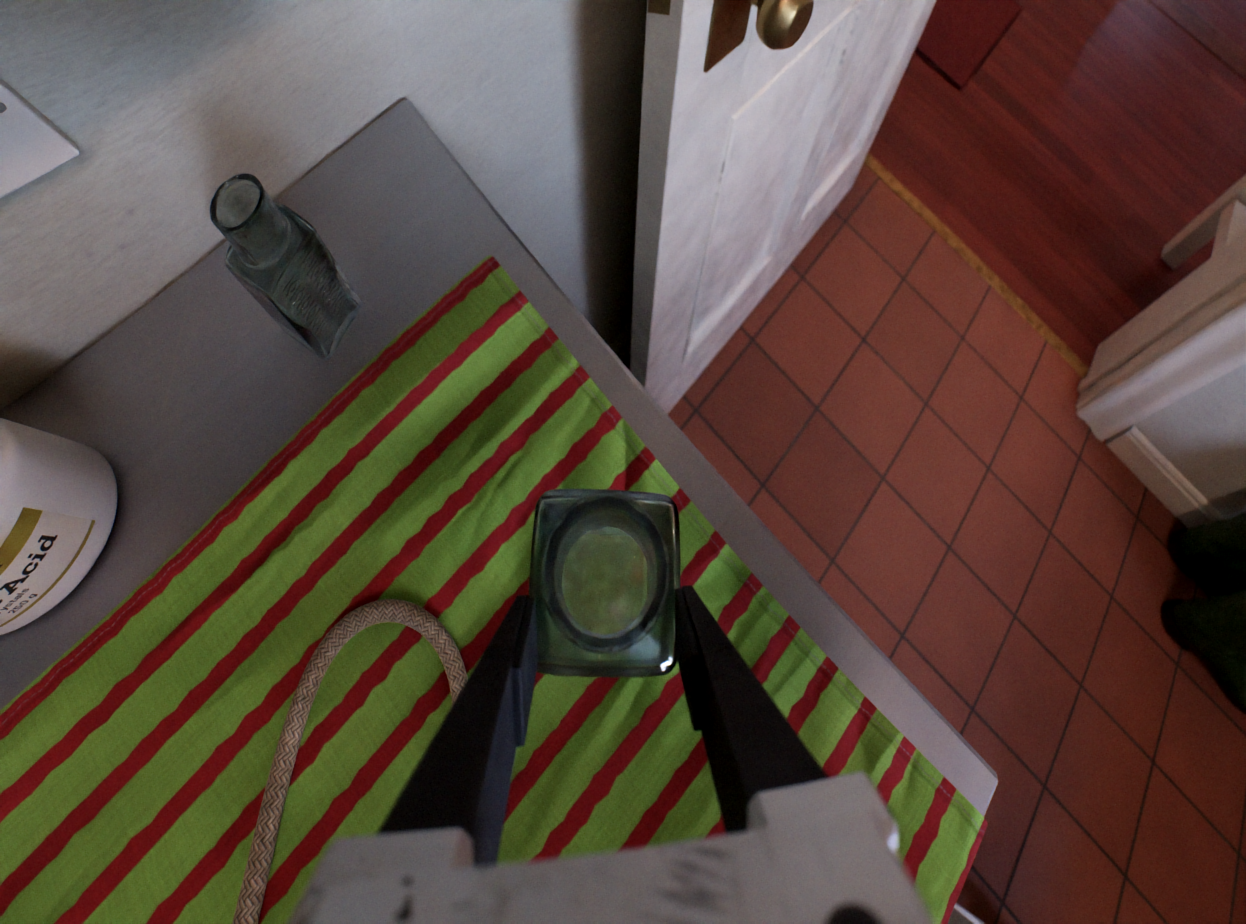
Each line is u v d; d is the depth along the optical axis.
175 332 0.353
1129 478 1.361
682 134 0.548
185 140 0.331
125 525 0.300
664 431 0.376
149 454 0.319
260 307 0.371
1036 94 1.941
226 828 0.251
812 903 0.051
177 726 0.265
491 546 0.330
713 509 0.359
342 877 0.062
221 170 0.362
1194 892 0.989
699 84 0.518
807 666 0.324
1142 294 1.626
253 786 0.259
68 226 0.300
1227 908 0.984
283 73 0.365
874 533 1.238
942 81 1.889
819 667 0.324
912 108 1.812
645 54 0.491
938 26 1.999
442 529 0.330
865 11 0.800
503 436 0.359
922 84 1.867
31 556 0.255
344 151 0.434
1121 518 1.311
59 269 0.307
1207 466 1.209
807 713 0.312
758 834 0.060
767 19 0.426
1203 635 1.119
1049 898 0.959
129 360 0.341
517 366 0.380
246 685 0.277
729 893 0.053
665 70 0.483
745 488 1.250
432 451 0.349
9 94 0.246
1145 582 1.247
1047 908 0.952
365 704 0.283
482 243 0.416
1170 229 1.764
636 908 0.051
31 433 0.268
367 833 0.259
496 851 0.089
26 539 0.251
